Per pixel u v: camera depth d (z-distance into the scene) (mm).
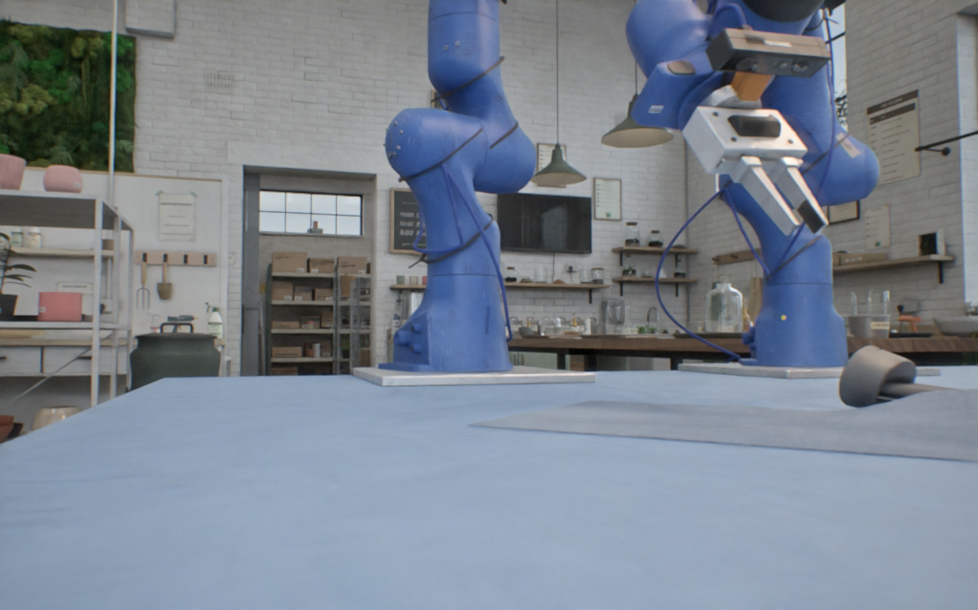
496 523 235
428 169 1017
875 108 5220
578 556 199
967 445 396
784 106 1201
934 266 4757
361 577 182
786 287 1222
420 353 1063
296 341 12088
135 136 5950
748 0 763
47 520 239
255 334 6479
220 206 4565
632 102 3863
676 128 779
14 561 195
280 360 11400
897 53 5054
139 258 4396
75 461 354
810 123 1194
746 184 696
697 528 229
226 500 269
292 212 12371
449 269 1044
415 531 225
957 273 4603
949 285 4654
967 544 210
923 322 4828
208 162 6107
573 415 553
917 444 400
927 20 4833
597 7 7267
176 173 6031
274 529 228
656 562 194
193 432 465
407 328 1105
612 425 489
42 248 4128
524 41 7015
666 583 177
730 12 788
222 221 4560
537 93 7030
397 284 6415
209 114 6129
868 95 5287
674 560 196
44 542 213
